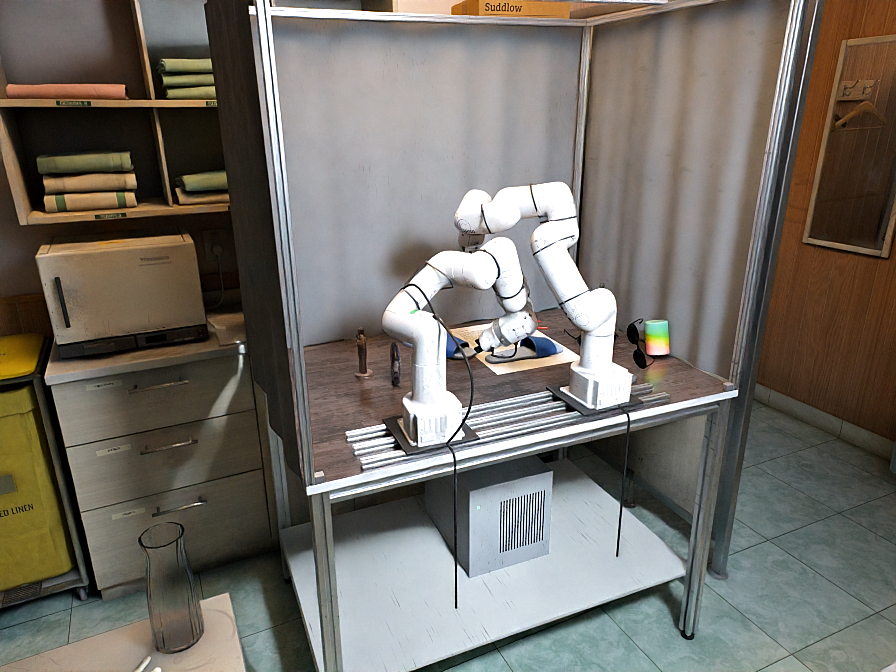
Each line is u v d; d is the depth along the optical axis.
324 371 1.908
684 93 1.810
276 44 1.808
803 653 2.005
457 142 2.092
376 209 2.055
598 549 2.101
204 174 2.178
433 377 1.429
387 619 1.831
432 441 1.437
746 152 1.650
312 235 2.011
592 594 1.913
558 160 2.268
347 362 1.971
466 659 1.984
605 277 2.263
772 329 3.471
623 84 2.041
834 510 2.680
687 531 2.551
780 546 2.467
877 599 2.216
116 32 2.112
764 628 2.095
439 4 2.534
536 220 2.294
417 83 1.998
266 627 2.117
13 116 2.022
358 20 1.867
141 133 2.225
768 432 3.292
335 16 1.813
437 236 2.174
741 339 1.702
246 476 2.250
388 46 1.922
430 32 1.962
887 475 2.921
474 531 1.928
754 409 3.535
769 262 1.915
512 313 1.673
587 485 2.445
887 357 2.964
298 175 1.937
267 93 1.077
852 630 2.090
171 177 2.304
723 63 1.675
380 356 2.014
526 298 1.619
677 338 1.963
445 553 2.090
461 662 1.974
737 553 2.430
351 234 2.057
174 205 2.110
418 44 1.962
